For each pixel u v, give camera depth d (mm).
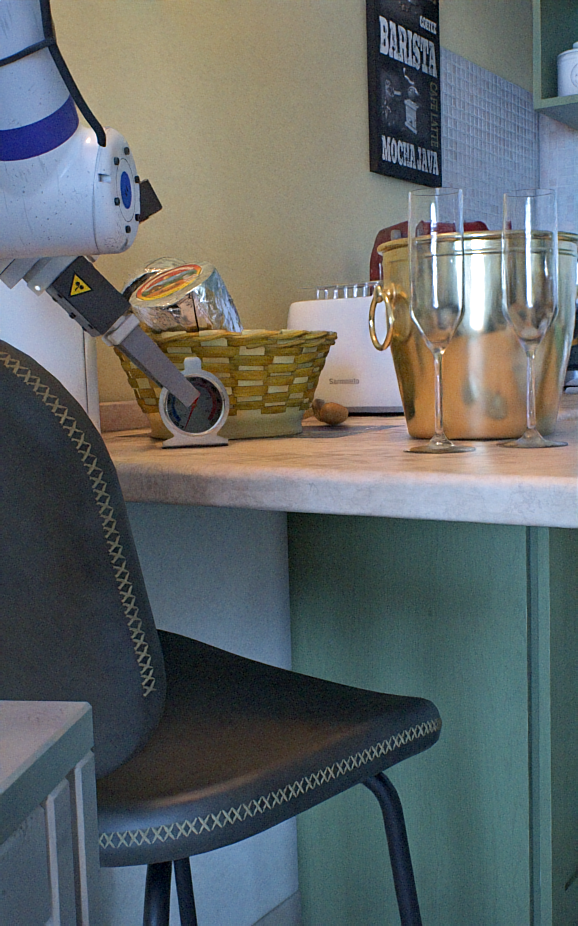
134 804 750
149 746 880
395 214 2114
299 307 1675
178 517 1588
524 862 1644
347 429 1317
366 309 1602
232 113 1668
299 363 1212
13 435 654
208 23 1613
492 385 1062
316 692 972
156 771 821
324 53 1883
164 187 1541
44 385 654
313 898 1872
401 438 1144
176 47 1554
